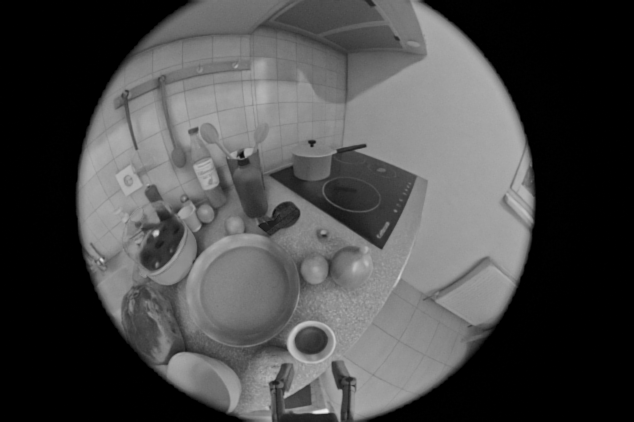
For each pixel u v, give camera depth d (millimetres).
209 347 112
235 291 211
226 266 253
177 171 334
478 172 320
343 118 794
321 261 222
